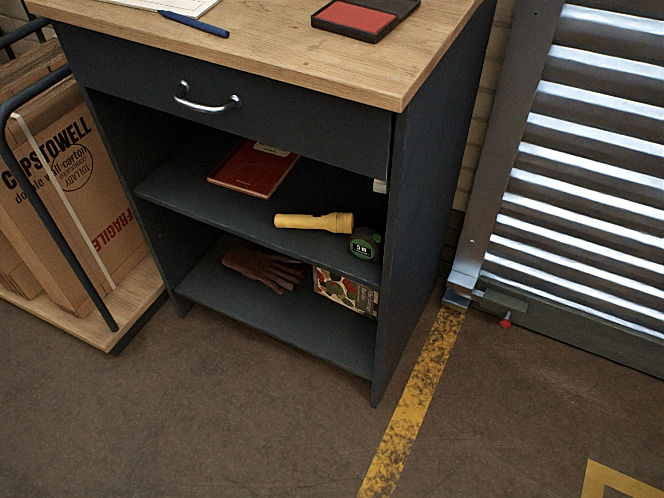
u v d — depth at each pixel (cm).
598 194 113.7
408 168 77.7
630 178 107.0
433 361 145.7
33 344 151.1
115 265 150.1
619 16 88.6
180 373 144.3
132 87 89.7
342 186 117.9
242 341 150.8
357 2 79.6
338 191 116.8
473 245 136.1
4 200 111.5
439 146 93.6
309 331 136.7
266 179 117.7
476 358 146.1
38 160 115.7
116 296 151.1
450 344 149.1
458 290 144.7
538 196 119.9
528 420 134.0
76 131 122.3
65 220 128.2
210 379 142.9
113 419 135.7
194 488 124.0
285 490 123.5
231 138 130.4
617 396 138.0
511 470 125.8
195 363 146.3
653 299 124.9
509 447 129.5
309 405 137.5
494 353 147.1
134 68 86.0
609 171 108.2
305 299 143.6
